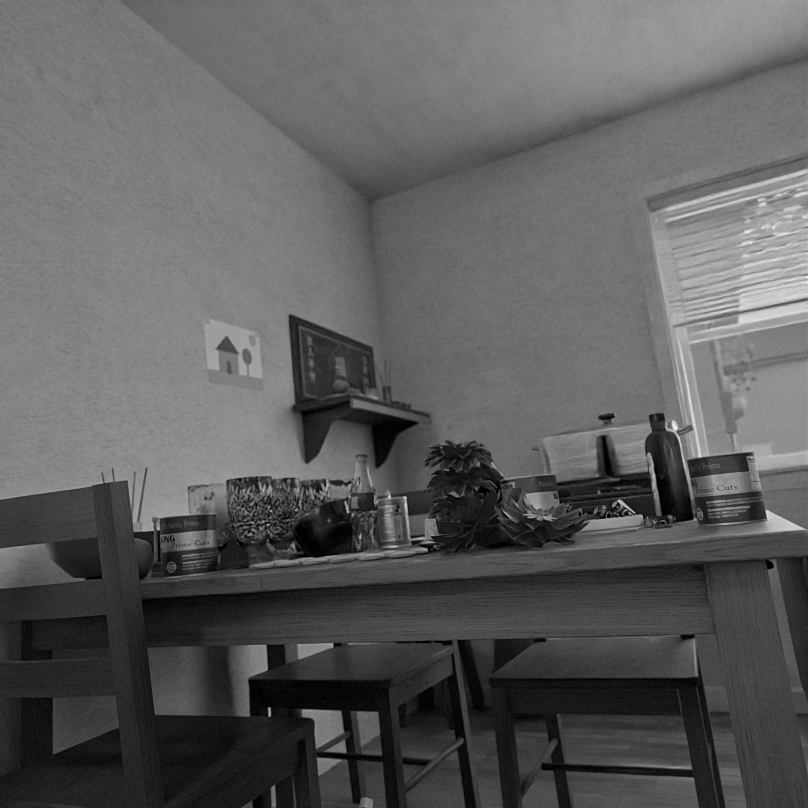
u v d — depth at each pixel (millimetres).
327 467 2644
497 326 3061
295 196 2780
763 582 734
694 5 2299
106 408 1731
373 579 892
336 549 1216
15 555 1448
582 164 2980
